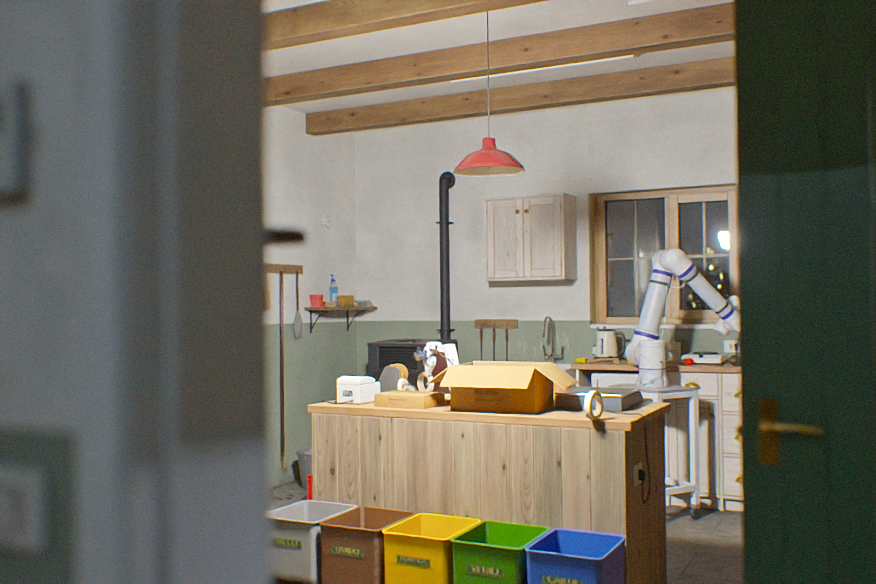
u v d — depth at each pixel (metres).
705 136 6.075
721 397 5.457
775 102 2.007
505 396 3.655
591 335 6.436
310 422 6.761
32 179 0.893
